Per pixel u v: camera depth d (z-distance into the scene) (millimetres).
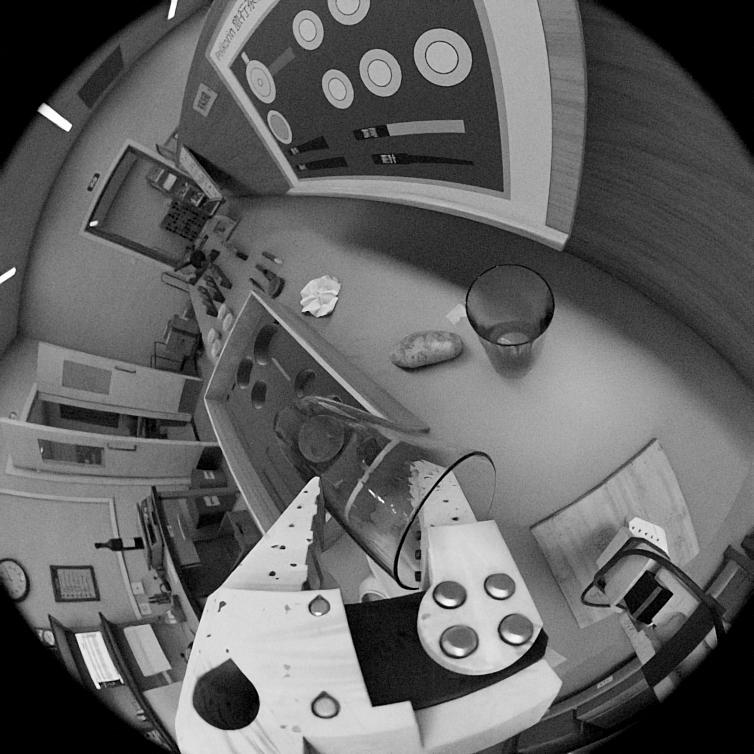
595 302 230
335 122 176
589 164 120
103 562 694
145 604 704
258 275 654
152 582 882
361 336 403
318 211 563
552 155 93
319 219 550
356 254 449
